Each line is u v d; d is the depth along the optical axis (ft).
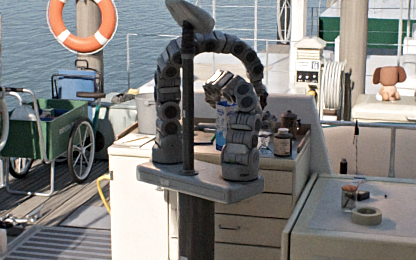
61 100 23.111
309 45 22.843
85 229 19.177
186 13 12.499
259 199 14.328
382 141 16.873
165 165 13.661
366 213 13.351
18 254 17.787
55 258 17.581
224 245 14.661
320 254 12.729
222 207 14.521
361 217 13.019
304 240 12.744
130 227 15.024
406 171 16.869
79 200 21.141
